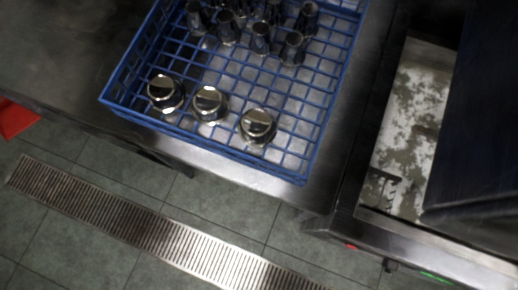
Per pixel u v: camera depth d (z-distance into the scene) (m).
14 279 1.469
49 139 1.684
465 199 0.212
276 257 1.467
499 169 0.187
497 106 0.214
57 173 1.621
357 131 0.769
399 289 1.406
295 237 1.491
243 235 1.502
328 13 0.839
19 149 1.672
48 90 0.804
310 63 0.803
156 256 1.481
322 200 0.698
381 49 0.810
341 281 1.425
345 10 0.828
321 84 0.784
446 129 0.282
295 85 0.786
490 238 0.225
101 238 1.516
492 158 0.198
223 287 1.431
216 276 1.446
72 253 1.498
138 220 1.535
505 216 0.171
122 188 1.589
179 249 1.488
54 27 0.865
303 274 1.440
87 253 1.497
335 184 0.707
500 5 0.262
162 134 0.757
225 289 1.430
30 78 0.817
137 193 1.579
